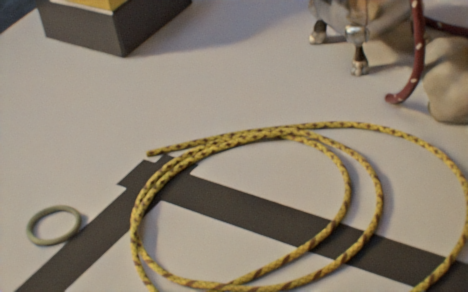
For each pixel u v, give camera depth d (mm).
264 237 502
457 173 510
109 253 511
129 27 645
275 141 559
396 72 591
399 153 535
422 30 513
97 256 510
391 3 580
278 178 535
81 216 536
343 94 583
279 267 484
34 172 572
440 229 486
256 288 470
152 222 524
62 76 645
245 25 657
